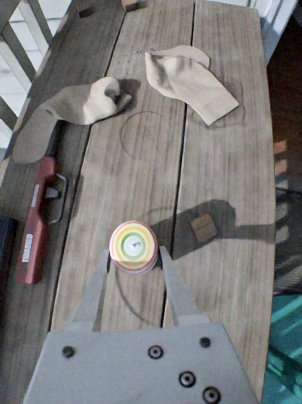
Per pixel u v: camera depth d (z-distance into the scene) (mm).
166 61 353
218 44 384
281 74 1323
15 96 864
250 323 263
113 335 115
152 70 344
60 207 297
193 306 152
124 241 221
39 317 273
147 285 281
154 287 280
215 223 298
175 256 289
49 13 509
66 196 315
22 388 248
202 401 80
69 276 286
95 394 84
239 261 284
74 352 104
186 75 358
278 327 931
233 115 341
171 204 307
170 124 339
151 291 279
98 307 155
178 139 332
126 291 280
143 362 100
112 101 327
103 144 334
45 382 87
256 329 261
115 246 221
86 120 341
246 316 266
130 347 108
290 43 1405
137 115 345
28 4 378
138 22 407
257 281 277
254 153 323
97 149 332
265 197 305
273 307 957
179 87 349
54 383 87
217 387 85
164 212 304
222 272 282
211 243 292
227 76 363
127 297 278
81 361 99
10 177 326
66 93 342
